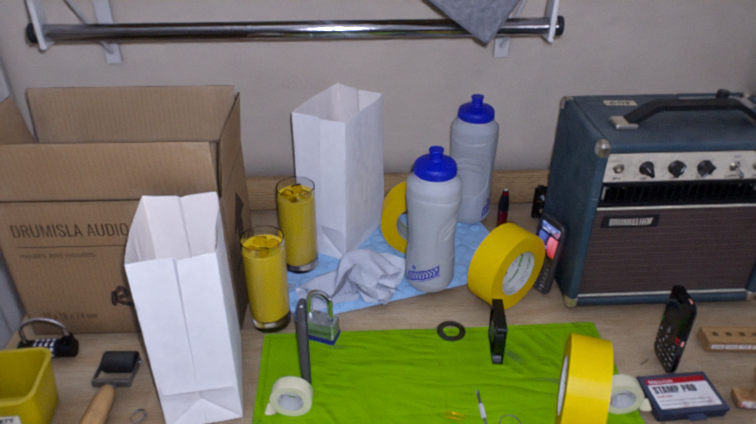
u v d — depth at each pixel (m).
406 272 1.045
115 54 1.114
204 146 0.795
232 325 0.819
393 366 0.909
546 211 1.092
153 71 1.140
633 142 0.855
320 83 1.169
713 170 0.873
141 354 0.930
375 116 1.071
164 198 0.799
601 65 1.178
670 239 0.952
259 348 0.941
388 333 0.966
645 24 1.140
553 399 0.857
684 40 1.160
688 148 0.856
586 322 0.987
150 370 0.903
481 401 0.847
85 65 1.127
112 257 0.889
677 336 0.859
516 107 1.215
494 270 0.942
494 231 0.974
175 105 0.963
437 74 1.171
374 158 1.114
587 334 0.964
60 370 0.903
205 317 0.736
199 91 0.956
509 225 0.988
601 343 0.768
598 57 1.169
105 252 0.884
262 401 0.855
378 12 1.104
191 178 0.822
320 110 1.097
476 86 1.188
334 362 0.915
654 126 0.898
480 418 0.831
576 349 0.755
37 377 0.781
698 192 0.949
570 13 1.122
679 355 0.870
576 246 0.951
